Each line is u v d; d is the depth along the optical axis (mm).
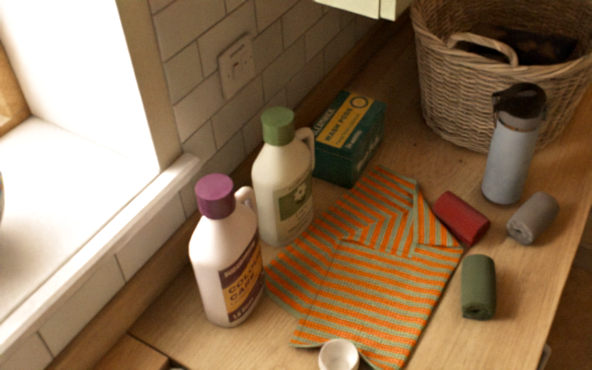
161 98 929
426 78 1300
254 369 964
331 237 1157
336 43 1402
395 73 1547
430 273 1094
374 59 1592
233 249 912
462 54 1152
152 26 860
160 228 1024
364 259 1117
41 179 972
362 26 1502
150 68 885
